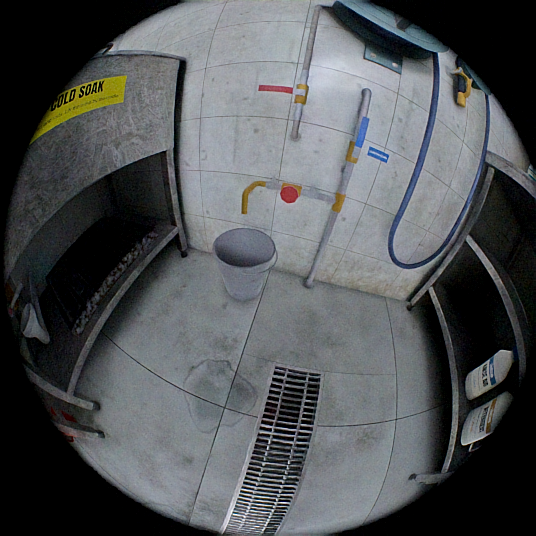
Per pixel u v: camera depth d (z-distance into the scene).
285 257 0.733
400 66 0.147
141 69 0.122
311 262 0.720
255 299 0.664
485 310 0.474
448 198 0.374
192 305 0.597
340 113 0.340
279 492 0.161
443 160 0.303
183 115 0.397
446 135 0.240
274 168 0.500
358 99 0.293
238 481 0.182
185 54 0.207
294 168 0.487
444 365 0.455
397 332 0.608
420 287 0.664
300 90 0.274
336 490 0.146
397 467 0.155
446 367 0.444
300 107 0.324
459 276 0.546
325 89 0.298
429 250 0.531
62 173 0.101
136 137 0.274
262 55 0.239
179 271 0.703
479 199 0.277
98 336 0.382
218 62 0.256
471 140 0.182
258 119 0.399
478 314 0.452
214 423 0.322
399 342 0.571
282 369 0.507
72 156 0.110
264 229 0.663
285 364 0.496
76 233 0.471
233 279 0.541
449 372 0.419
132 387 0.317
